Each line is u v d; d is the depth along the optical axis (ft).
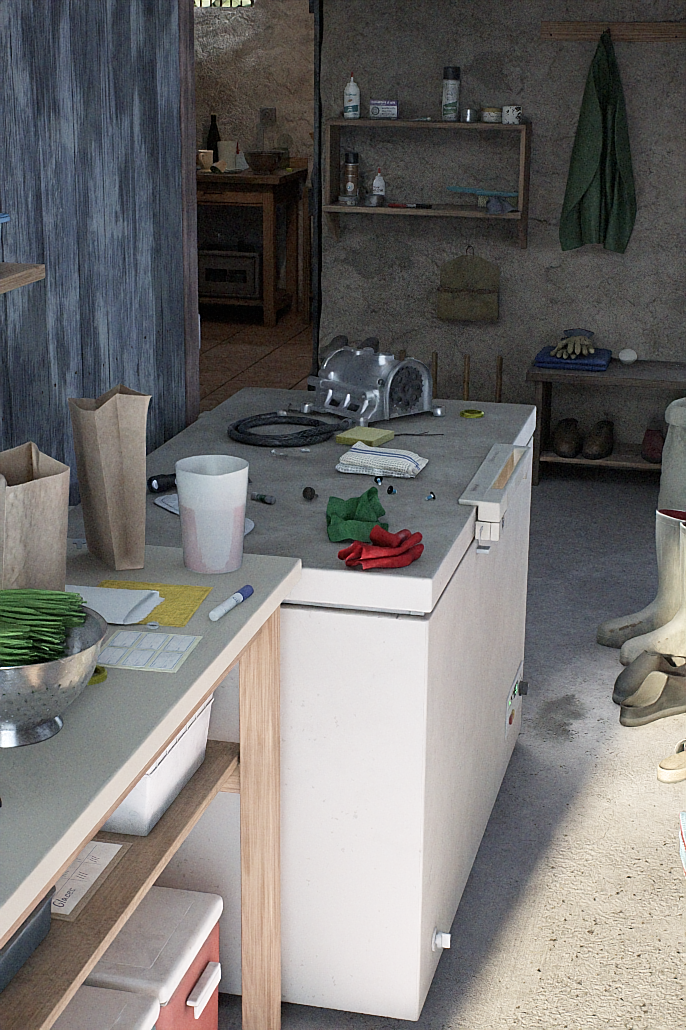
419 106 21.219
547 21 20.472
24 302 9.885
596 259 21.232
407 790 9.314
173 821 8.243
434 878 9.891
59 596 6.702
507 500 10.522
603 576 17.756
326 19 21.197
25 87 9.668
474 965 10.493
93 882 7.638
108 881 7.671
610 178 20.550
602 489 20.993
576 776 13.101
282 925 9.750
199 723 8.662
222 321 31.961
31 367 10.055
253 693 8.838
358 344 22.285
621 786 12.939
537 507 20.199
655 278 21.125
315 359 22.730
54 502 7.200
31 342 10.026
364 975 9.713
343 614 9.108
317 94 21.722
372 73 21.226
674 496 19.430
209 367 27.868
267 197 30.719
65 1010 8.090
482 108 20.723
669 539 15.375
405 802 9.338
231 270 32.670
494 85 20.919
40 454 7.303
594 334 21.493
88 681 6.608
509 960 10.552
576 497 20.631
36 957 7.052
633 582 17.576
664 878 11.573
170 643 7.593
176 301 12.518
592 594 17.202
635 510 20.123
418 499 10.368
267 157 30.587
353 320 22.194
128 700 6.983
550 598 17.071
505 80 20.864
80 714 6.840
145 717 6.818
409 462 10.823
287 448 11.536
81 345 10.804
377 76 21.220
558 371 20.652
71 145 10.385
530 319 21.631
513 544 12.283
